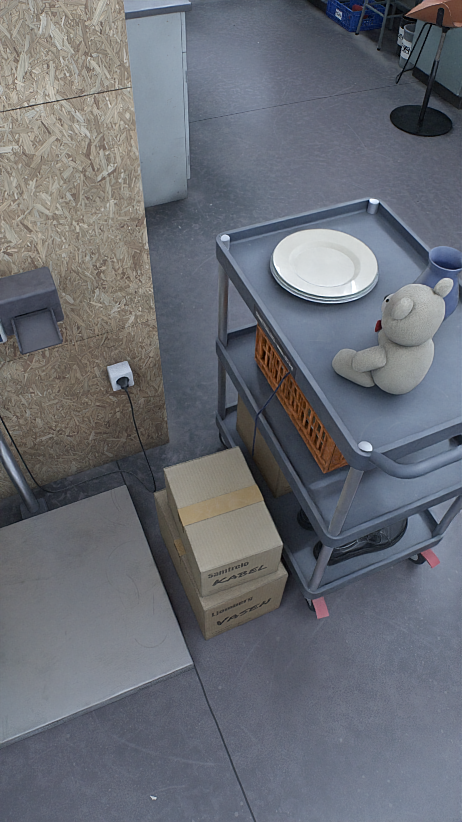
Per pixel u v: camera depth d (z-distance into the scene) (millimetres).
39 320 1241
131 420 1918
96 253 1377
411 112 3584
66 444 1875
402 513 1350
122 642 1610
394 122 3501
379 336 1199
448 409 1133
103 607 1667
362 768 1503
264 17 4514
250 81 3819
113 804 1444
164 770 1494
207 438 2119
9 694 1521
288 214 2932
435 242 2823
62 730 1545
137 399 1849
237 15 4529
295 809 1445
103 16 1002
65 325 1505
